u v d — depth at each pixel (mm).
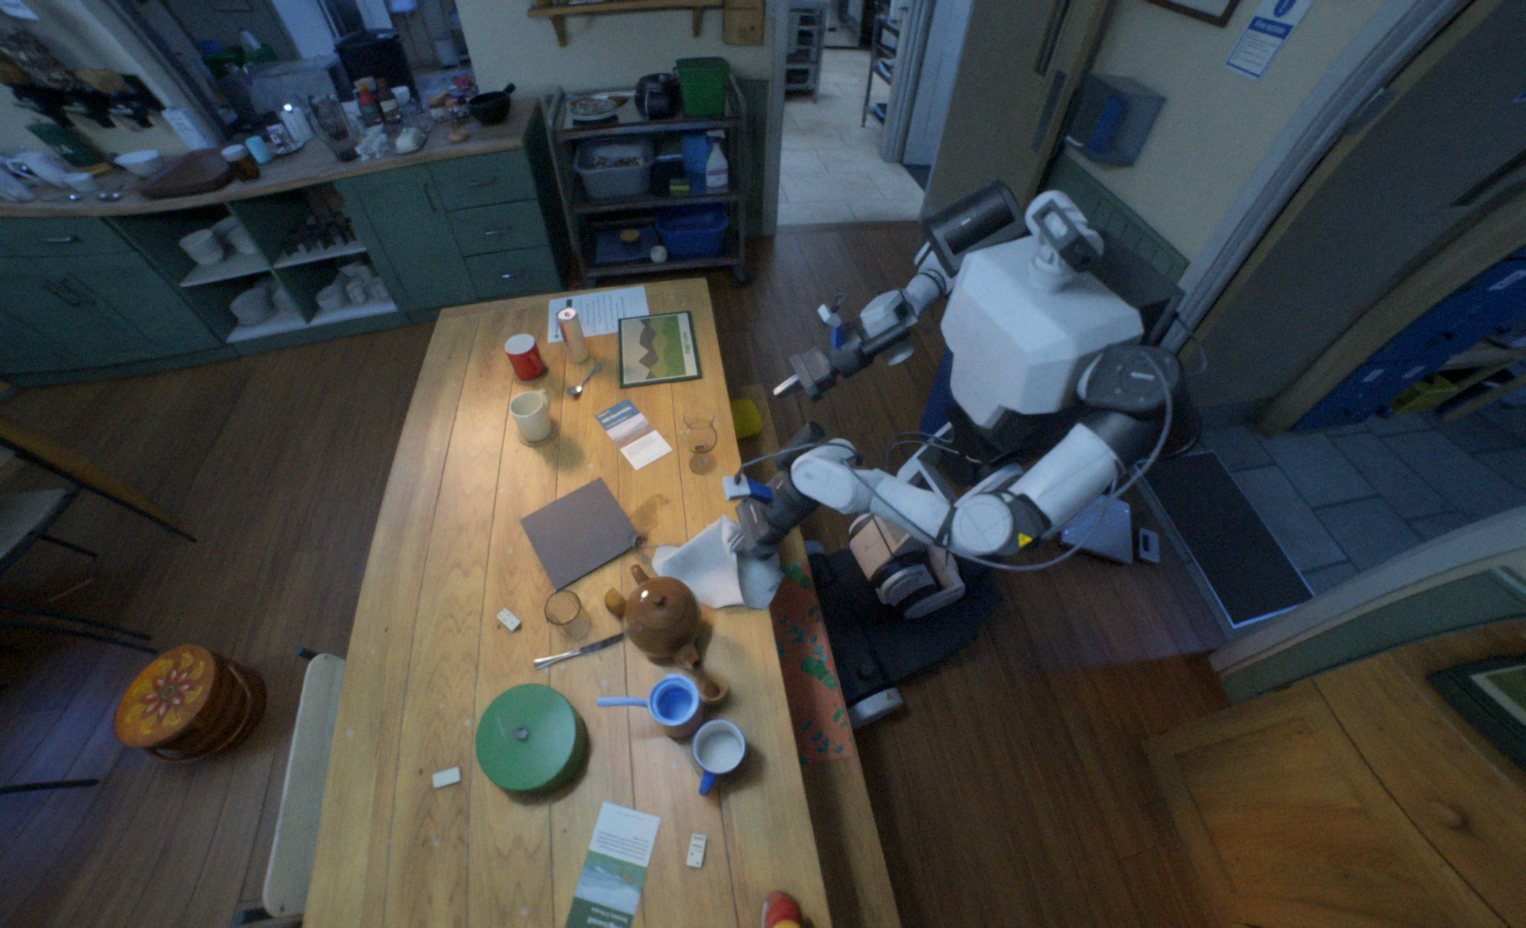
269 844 1307
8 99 1906
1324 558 2010
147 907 1204
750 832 809
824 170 3844
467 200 2187
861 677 1488
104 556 1810
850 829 1073
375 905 705
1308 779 1020
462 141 2030
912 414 2389
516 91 2314
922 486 1173
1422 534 2102
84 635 1409
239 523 1934
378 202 2092
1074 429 685
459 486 1174
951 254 858
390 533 1096
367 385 2412
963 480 1064
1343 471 2317
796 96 4891
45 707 1480
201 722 1310
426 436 1257
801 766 1146
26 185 1850
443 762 841
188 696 1312
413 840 766
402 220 2187
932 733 1608
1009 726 1621
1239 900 1186
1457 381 2568
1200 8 1384
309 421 2271
